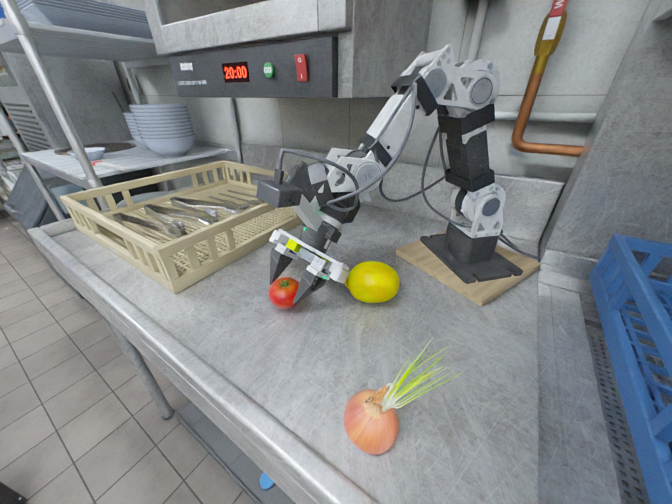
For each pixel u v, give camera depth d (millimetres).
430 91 363
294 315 450
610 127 459
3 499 846
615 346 371
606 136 466
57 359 1396
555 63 547
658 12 369
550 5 519
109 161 1001
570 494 276
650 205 472
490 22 575
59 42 837
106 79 1427
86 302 1776
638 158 456
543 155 619
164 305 474
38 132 1376
